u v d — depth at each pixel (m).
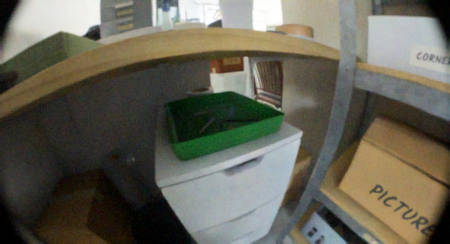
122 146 0.620
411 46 0.075
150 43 0.118
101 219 0.344
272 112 0.322
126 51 0.110
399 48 0.097
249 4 0.241
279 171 0.318
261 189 0.317
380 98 0.306
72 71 0.087
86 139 0.513
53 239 0.169
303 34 0.250
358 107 0.406
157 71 0.575
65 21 0.468
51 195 0.290
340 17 0.145
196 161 0.235
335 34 0.403
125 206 0.608
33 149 0.275
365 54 0.316
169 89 0.606
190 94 0.507
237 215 0.329
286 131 0.302
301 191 0.800
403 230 0.079
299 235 0.391
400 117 0.239
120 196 0.604
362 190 0.191
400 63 0.104
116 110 0.550
